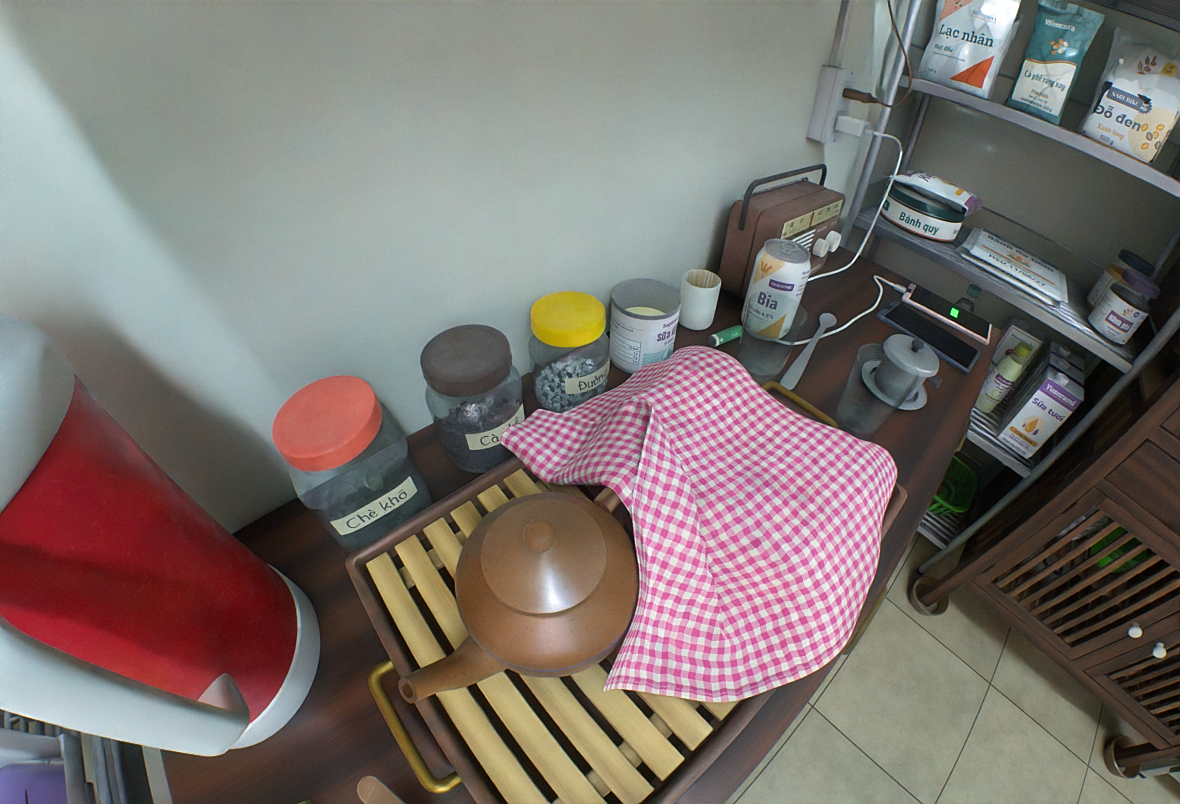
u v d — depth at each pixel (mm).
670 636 255
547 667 198
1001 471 1069
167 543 159
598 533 223
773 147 593
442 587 279
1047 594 824
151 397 246
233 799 189
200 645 167
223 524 338
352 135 256
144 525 147
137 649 133
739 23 410
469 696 229
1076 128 625
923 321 584
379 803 187
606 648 208
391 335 369
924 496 377
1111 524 570
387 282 339
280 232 259
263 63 194
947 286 1041
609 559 222
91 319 194
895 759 761
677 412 332
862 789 725
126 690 99
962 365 512
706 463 304
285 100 215
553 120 352
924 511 366
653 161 458
